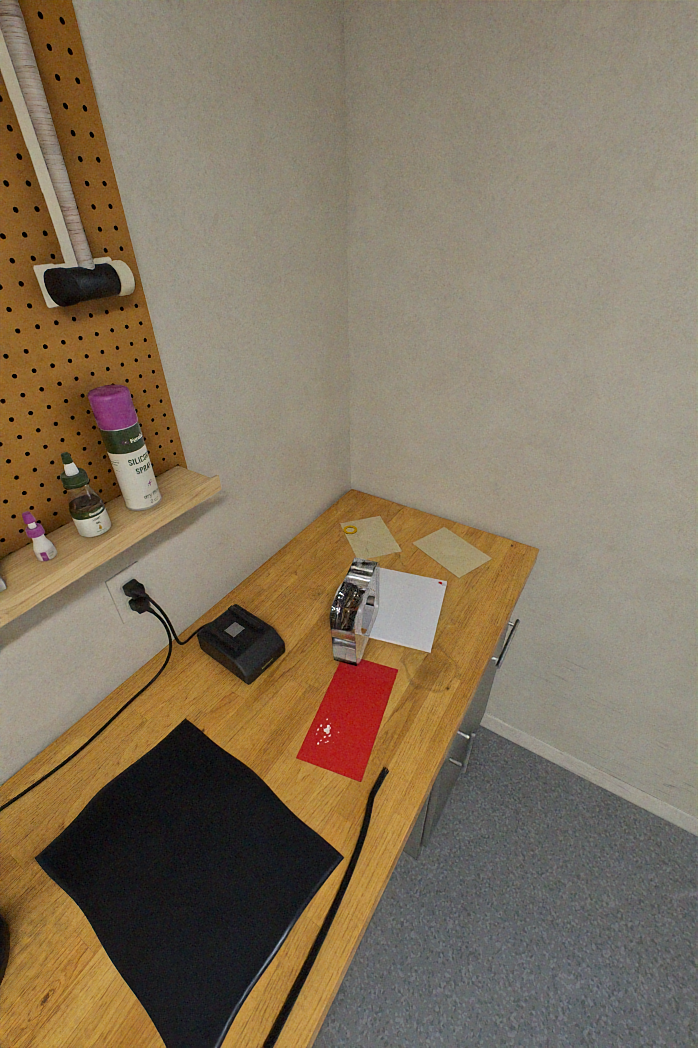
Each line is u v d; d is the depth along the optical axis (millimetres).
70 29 545
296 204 960
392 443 1371
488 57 834
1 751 771
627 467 1055
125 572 868
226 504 1056
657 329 900
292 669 951
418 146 960
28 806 744
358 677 933
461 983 1217
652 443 1004
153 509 754
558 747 1646
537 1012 1173
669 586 1141
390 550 1259
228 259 858
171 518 757
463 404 1191
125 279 639
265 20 776
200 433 927
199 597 1074
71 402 675
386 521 1370
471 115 888
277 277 977
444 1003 1187
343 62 952
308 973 577
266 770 786
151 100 664
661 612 1186
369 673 937
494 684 1660
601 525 1156
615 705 1416
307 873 665
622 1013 1170
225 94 756
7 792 761
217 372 917
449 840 1484
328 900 641
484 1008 1179
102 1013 555
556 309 974
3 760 778
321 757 802
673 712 1317
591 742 1548
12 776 783
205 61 712
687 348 890
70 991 571
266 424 1090
